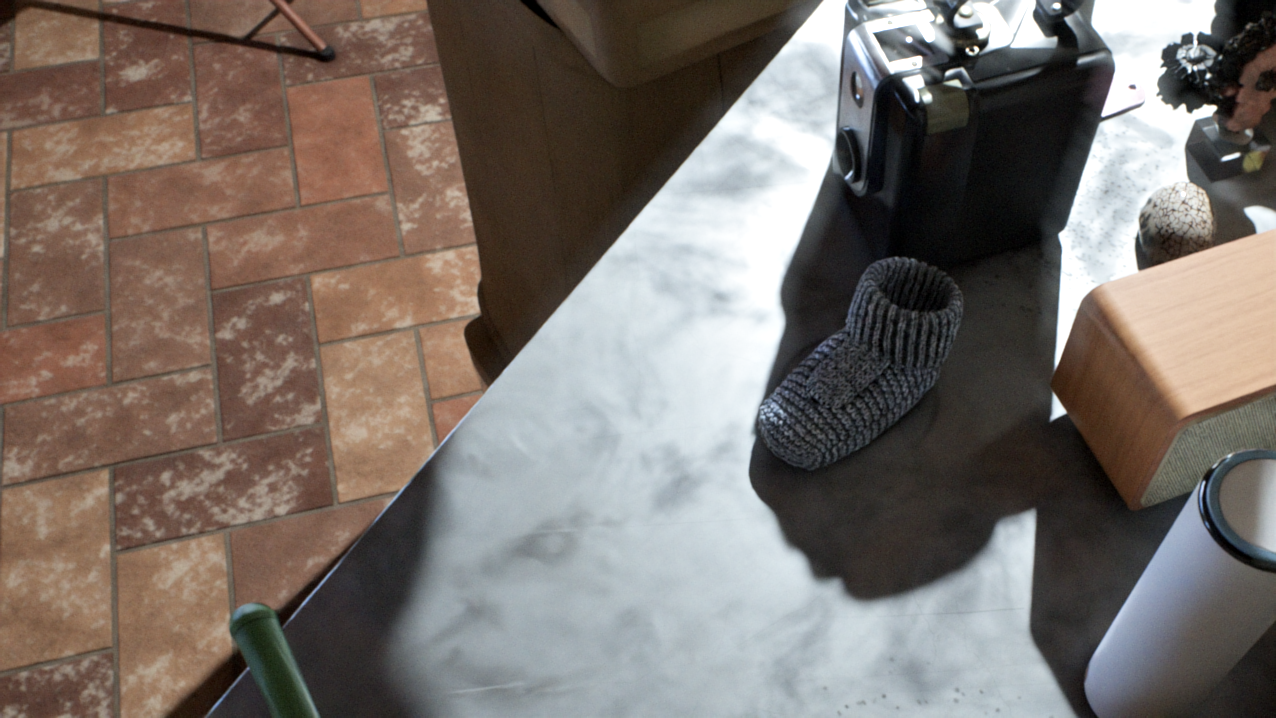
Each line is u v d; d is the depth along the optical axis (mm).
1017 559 546
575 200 975
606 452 565
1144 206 638
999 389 592
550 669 510
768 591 533
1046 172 588
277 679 438
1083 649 525
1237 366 498
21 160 1830
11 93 1899
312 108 1909
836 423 550
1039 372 599
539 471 558
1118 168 671
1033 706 511
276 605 1485
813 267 626
